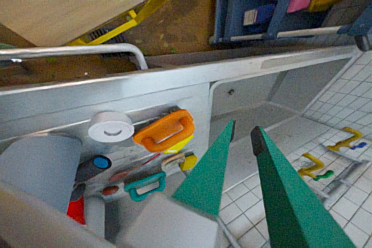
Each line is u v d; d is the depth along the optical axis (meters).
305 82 0.768
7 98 0.147
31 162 0.138
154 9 0.401
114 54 0.757
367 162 0.559
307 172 0.464
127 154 0.329
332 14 0.620
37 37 0.174
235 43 1.054
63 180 0.143
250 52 0.985
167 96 0.254
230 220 0.430
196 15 0.808
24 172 0.127
